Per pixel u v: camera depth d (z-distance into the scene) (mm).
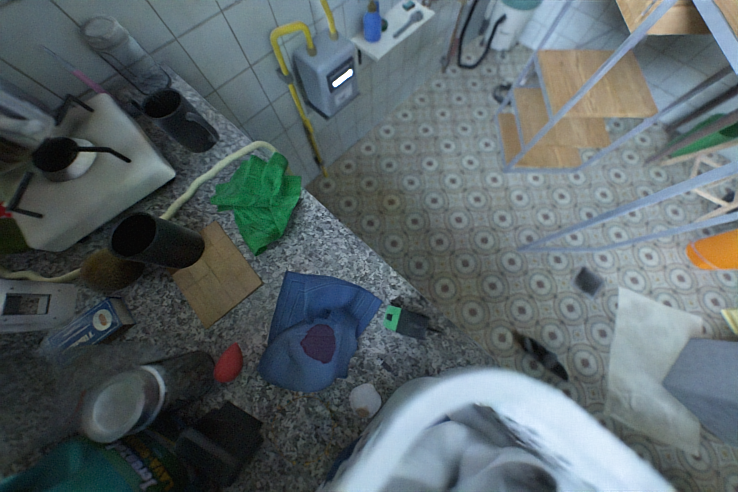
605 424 1113
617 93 1094
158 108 460
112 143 447
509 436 343
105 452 275
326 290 401
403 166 1523
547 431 196
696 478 1054
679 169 1522
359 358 399
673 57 1400
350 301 416
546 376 1171
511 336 1225
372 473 154
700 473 1059
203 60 665
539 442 241
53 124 408
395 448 157
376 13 902
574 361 1191
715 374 1023
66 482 235
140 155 440
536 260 1343
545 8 1626
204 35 630
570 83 1111
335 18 878
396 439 159
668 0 653
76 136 452
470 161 1535
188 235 416
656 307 1268
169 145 523
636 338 1223
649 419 1118
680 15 700
